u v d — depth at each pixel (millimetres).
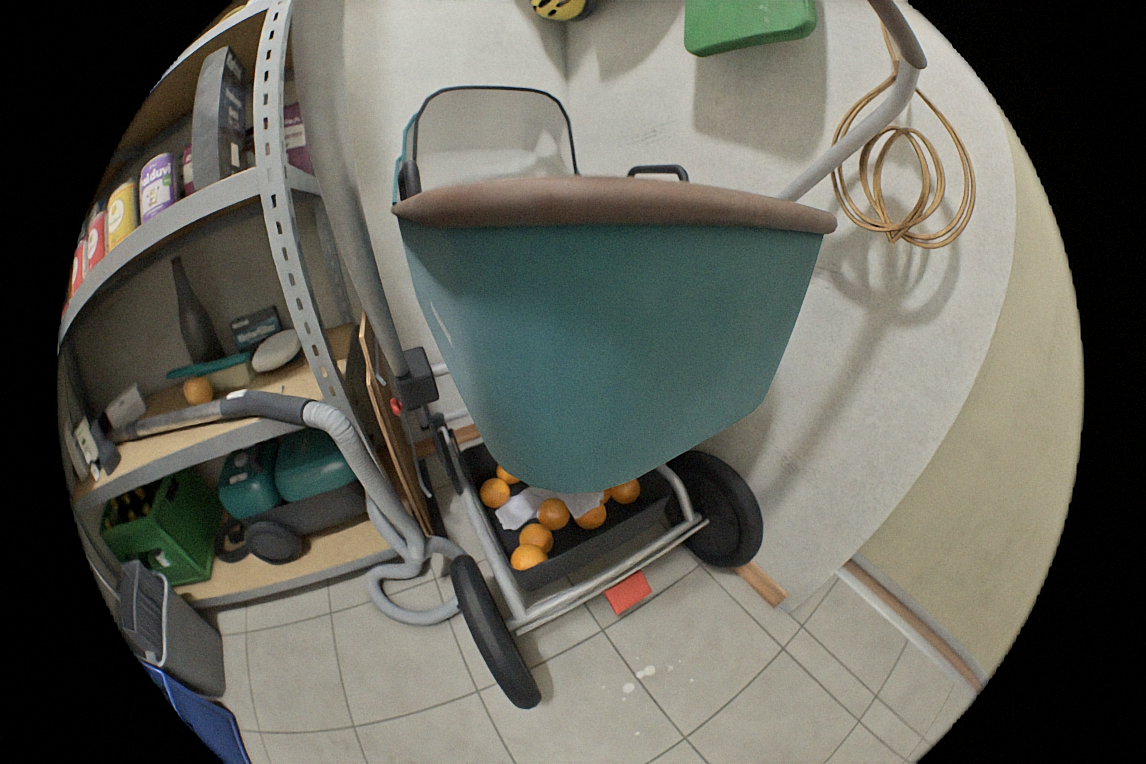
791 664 483
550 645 588
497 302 166
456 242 158
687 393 238
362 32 414
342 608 607
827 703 375
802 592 549
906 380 324
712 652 547
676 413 245
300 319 387
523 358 184
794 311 272
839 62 223
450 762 352
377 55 474
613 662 552
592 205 122
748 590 660
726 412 298
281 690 378
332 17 53
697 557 756
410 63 527
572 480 246
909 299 295
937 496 441
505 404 215
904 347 318
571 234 139
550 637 604
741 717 410
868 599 554
